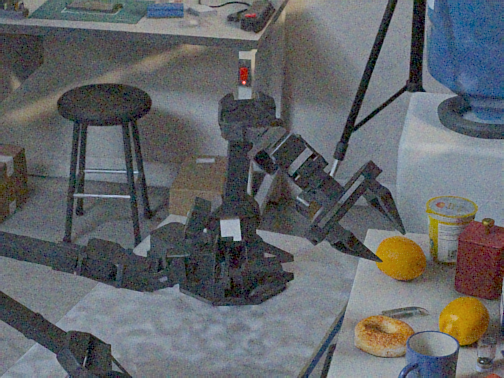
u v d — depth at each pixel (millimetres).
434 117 2598
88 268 1921
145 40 3772
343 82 4369
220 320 2397
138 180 4239
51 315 3775
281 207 4494
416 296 2208
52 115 4618
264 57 4386
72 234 4270
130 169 4098
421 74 3968
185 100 4501
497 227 2218
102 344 2036
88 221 4363
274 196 4494
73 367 1952
